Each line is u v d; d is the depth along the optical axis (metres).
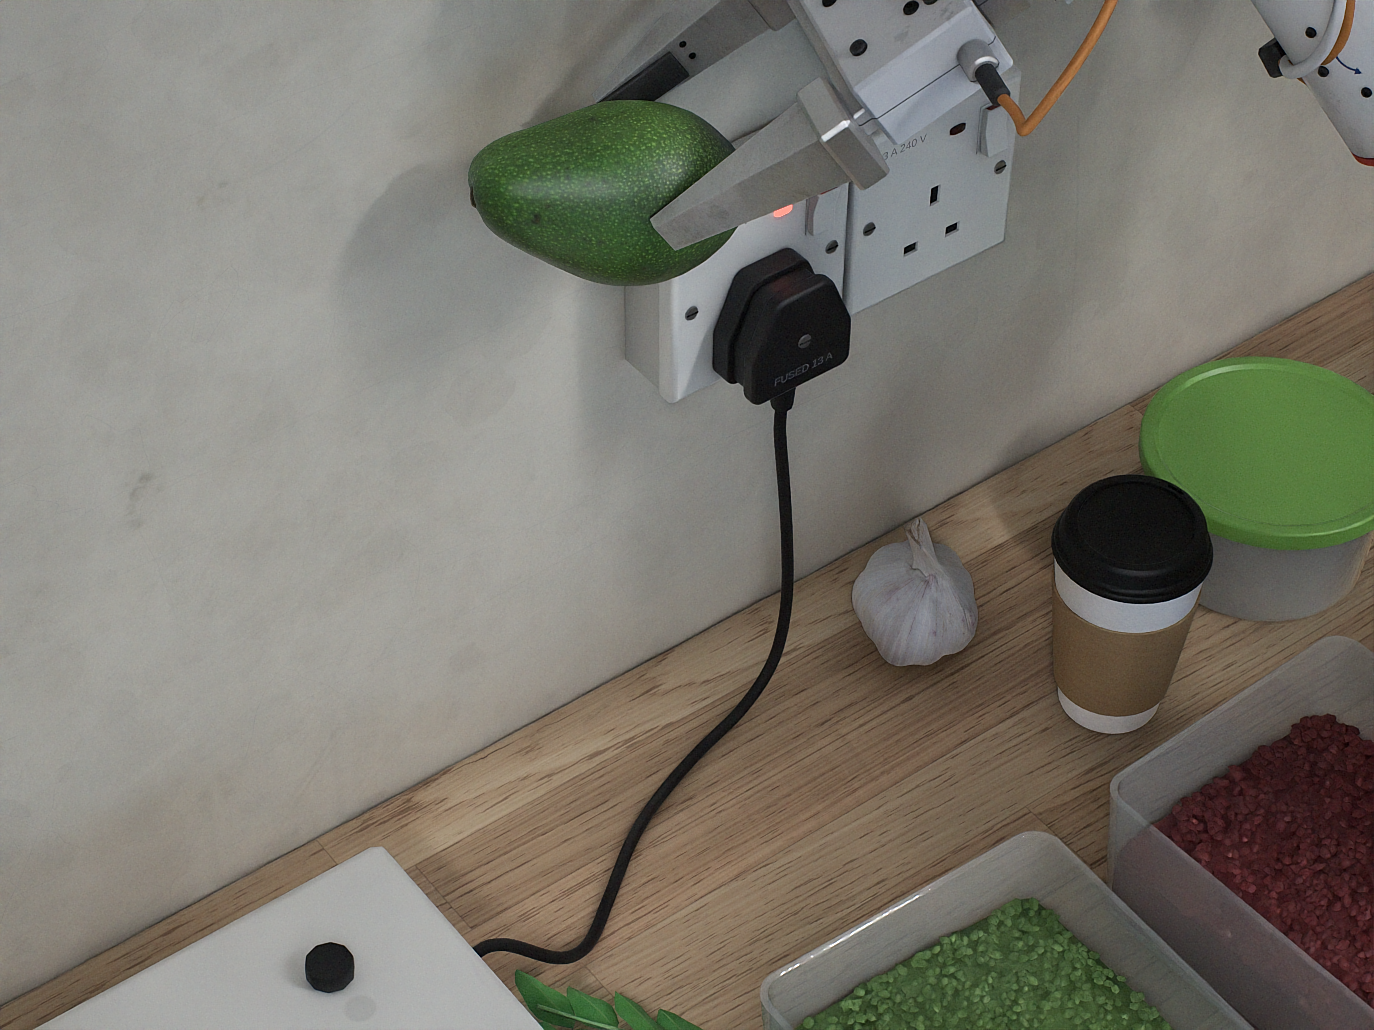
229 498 1.087
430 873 1.215
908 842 1.229
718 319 1.144
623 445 1.214
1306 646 1.312
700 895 1.208
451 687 1.235
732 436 1.256
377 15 0.998
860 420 1.307
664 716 1.280
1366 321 1.477
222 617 1.122
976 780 1.254
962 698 1.288
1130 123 1.306
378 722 1.218
